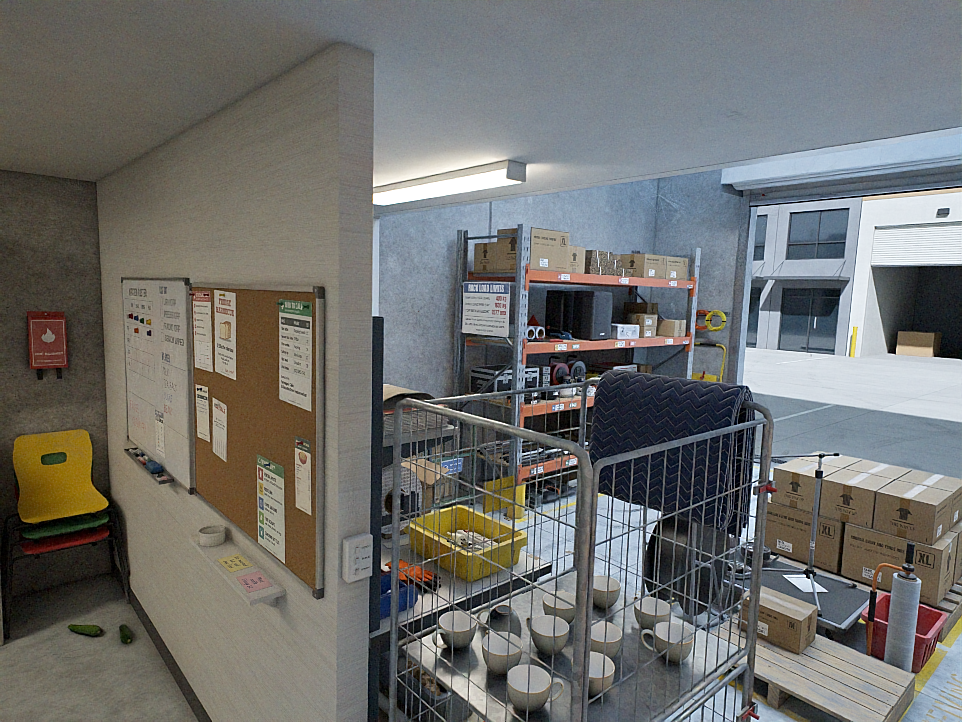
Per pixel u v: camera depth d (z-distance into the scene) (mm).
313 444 1649
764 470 1635
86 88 1896
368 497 1652
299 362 1686
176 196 2501
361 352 1589
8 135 2570
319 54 1531
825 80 1625
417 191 3177
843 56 1468
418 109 1972
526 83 1700
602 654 1541
